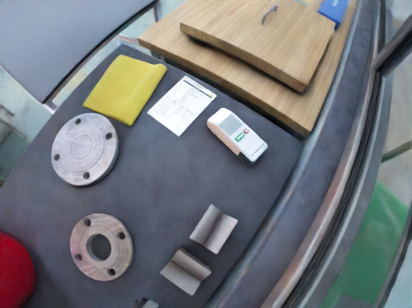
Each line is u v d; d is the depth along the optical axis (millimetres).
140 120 541
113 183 492
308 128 581
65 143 498
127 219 467
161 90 569
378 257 1010
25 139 1510
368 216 1098
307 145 580
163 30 702
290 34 607
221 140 516
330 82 637
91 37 828
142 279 425
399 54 329
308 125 584
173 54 667
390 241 1037
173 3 2006
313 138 554
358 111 401
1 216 455
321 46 596
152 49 707
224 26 609
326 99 644
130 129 534
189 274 398
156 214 471
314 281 275
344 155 372
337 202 320
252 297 311
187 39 684
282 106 602
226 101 558
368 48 499
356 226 343
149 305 314
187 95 562
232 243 452
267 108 622
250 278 322
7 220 453
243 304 308
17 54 557
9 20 450
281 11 649
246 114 547
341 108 423
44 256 430
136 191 486
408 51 309
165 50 671
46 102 832
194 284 383
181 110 548
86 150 492
